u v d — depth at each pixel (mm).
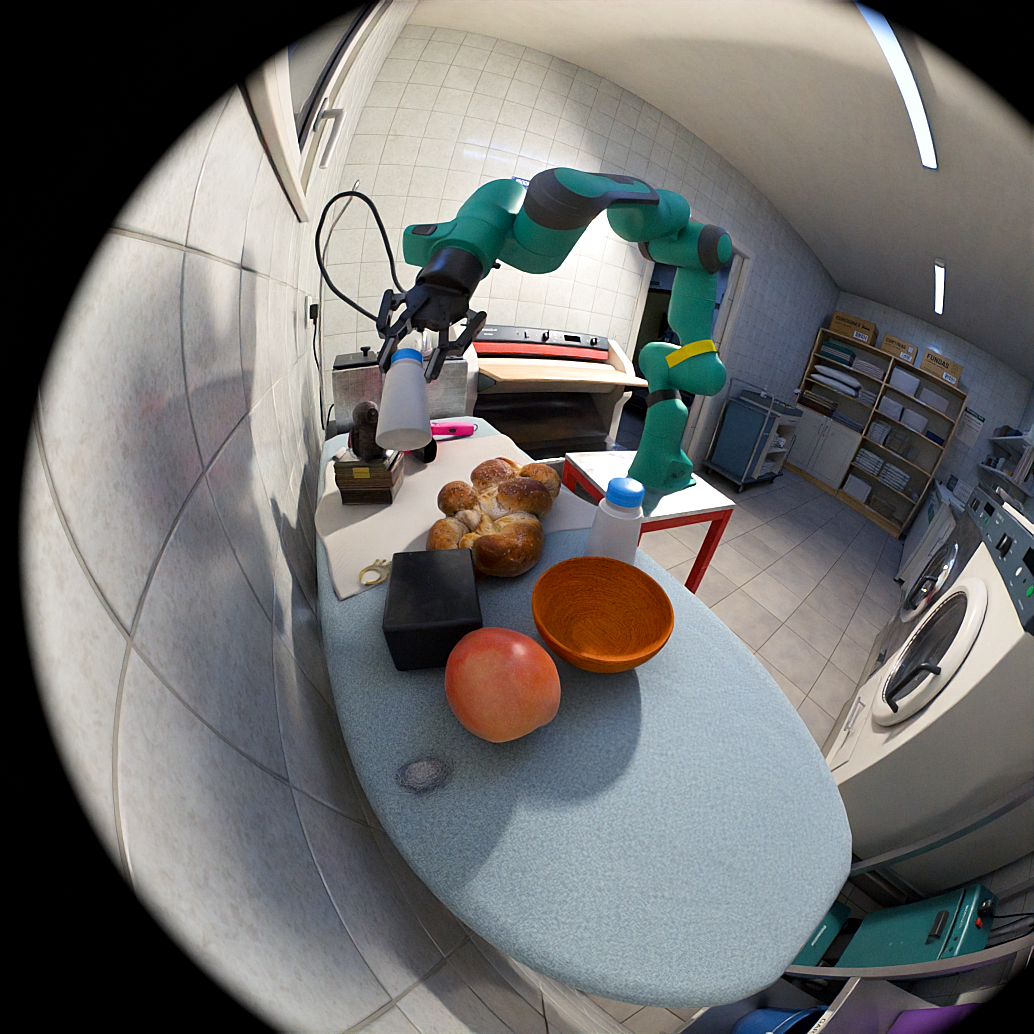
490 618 305
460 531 338
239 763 81
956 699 443
